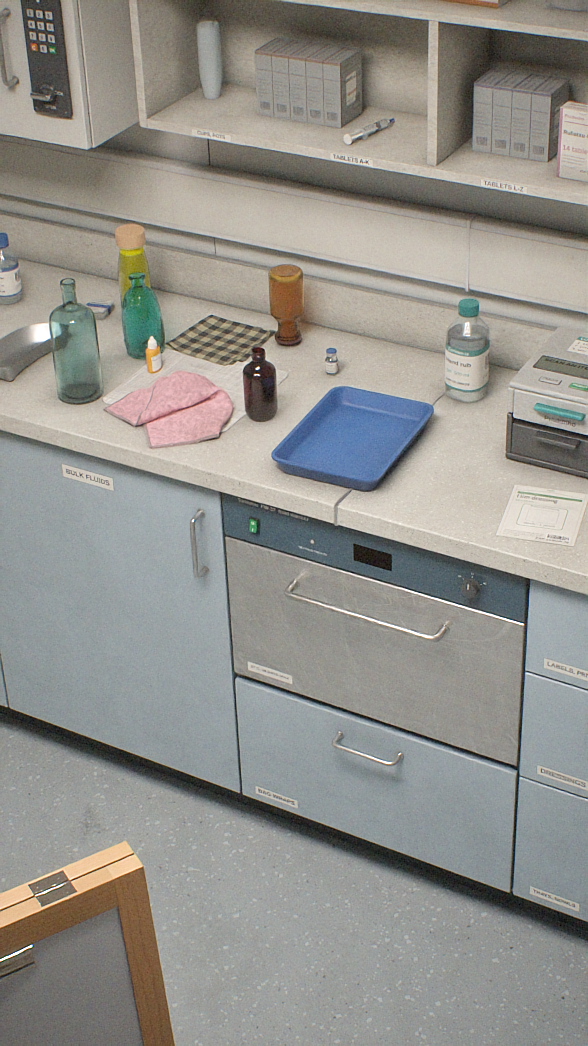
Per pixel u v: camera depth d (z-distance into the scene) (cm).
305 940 324.9
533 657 285.3
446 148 289.3
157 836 350.1
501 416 310.8
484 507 285.5
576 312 313.8
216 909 332.4
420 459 299.2
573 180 280.0
